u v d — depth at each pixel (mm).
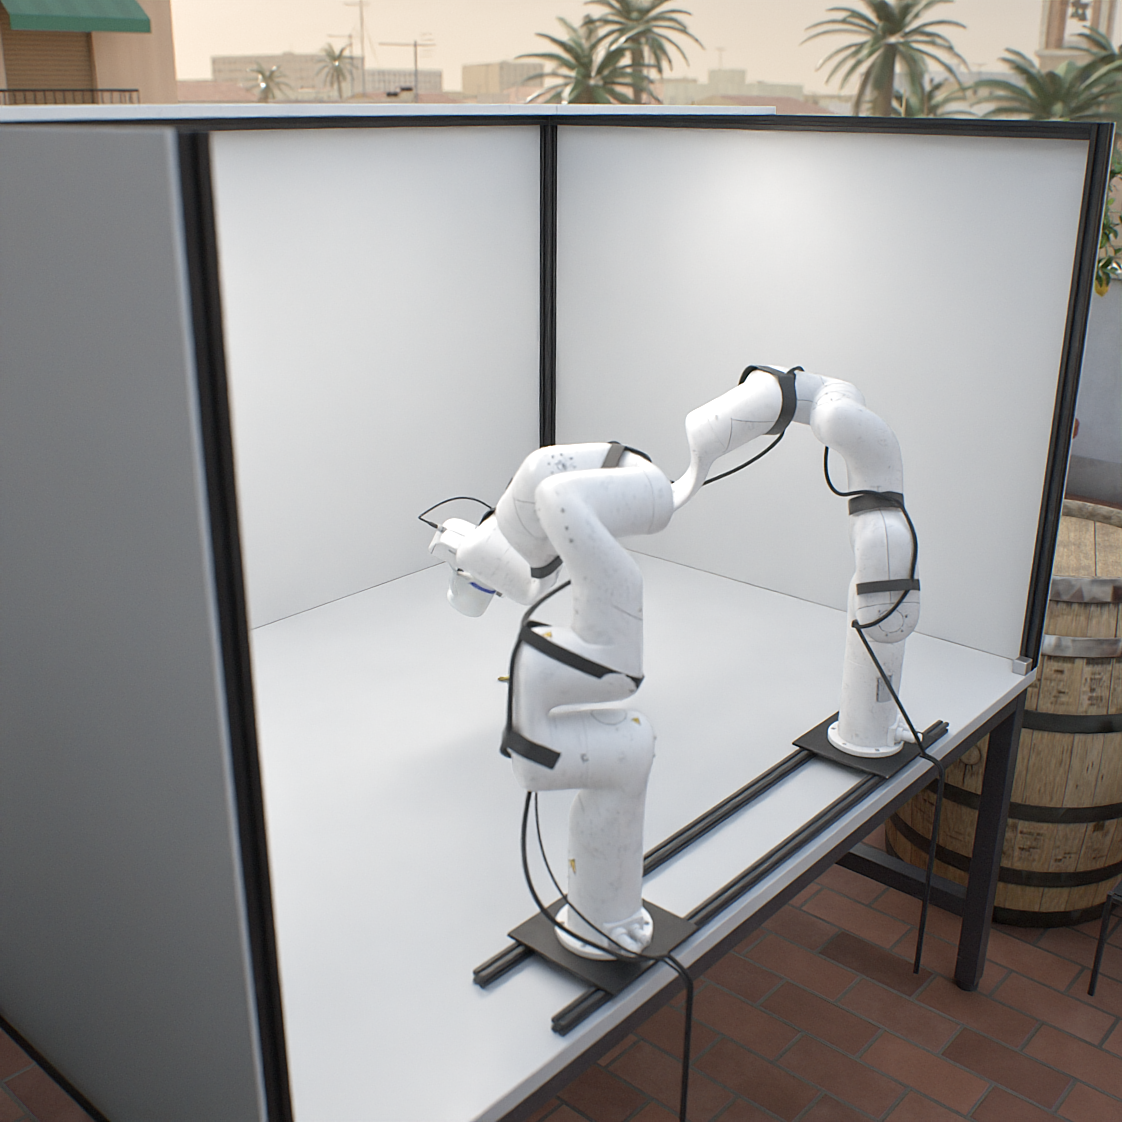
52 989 1376
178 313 866
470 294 2875
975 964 2669
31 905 1351
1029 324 2307
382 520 2831
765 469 2778
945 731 2196
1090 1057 2507
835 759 2068
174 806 1060
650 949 1595
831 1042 2554
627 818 1528
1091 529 3019
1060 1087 2429
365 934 1662
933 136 2336
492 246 2892
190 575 944
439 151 2705
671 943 1607
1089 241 2169
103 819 1165
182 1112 1222
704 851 1853
